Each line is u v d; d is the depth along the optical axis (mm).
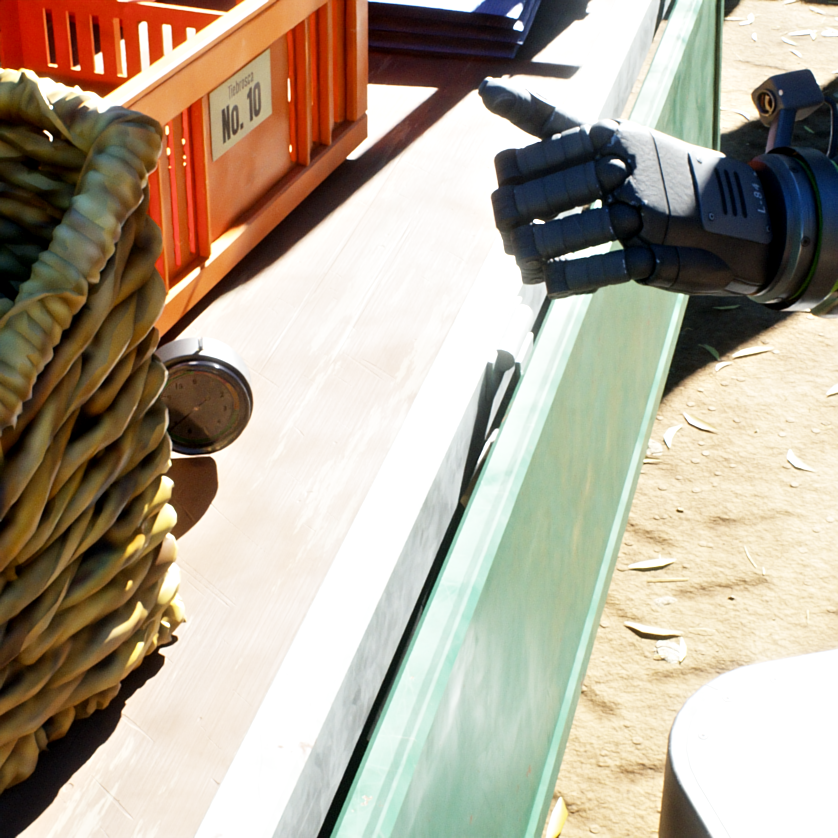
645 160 676
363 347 1103
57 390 706
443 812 895
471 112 1440
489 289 1171
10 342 679
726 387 2321
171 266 1103
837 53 3418
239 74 1143
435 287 1174
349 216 1267
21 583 721
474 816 973
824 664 1438
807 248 705
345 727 853
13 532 700
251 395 970
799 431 2230
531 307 1239
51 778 771
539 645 1137
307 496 960
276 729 799
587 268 676
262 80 1178
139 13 1367
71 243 694
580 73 1518
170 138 1073
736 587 1947
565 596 1226
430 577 1059
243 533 930
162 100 1031
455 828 927
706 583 1952
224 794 763
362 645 865
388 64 1533
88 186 706
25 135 756
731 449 2192
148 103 1016
